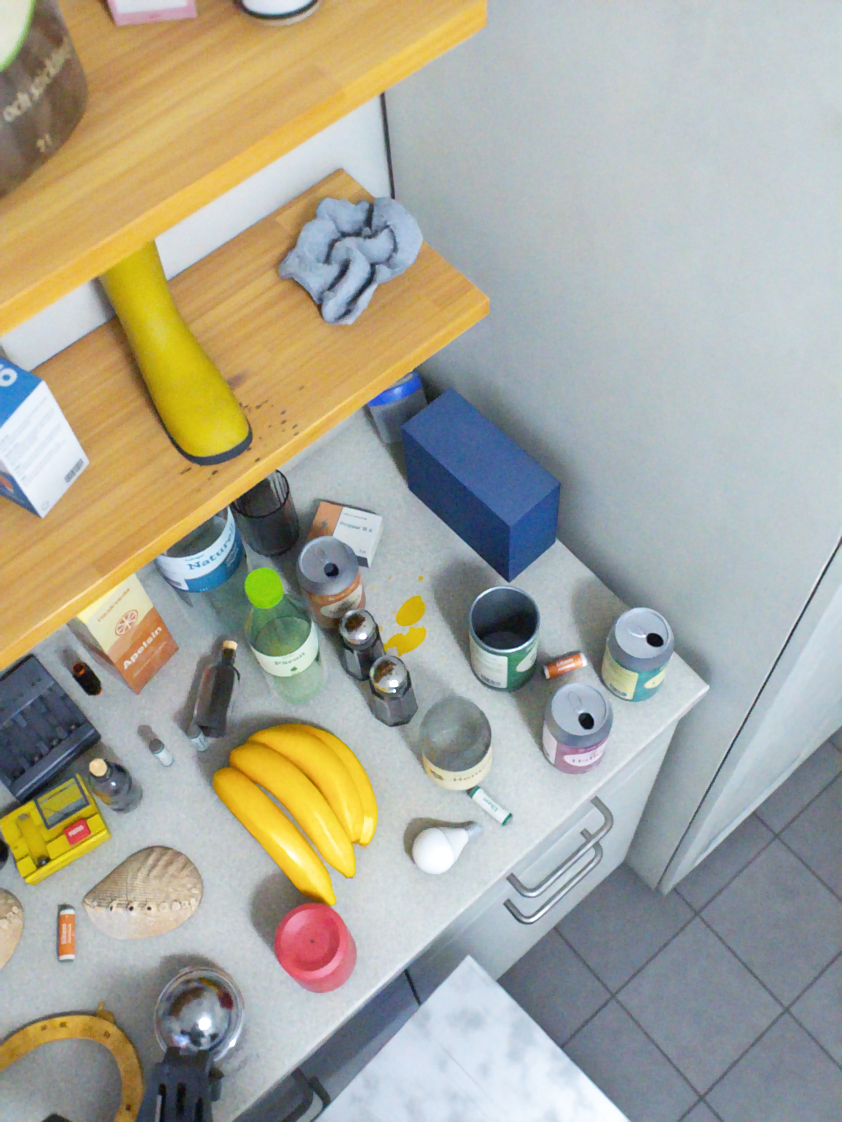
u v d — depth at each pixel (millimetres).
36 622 922
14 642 915
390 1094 1080
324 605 1244
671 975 1979
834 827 2079
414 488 1373
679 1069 1912
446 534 1362
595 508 1268
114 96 758
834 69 657
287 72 761
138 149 735
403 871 1187
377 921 1165
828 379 825
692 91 758
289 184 1102
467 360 1301
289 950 1078
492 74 927
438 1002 1115
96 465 987
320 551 1232
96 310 1044
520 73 896
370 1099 1079
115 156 733
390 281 1063
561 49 839
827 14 639
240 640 1313
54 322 1020
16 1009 1143
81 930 1175
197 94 755
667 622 1300
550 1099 1072
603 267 968
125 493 973
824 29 646
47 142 716
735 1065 1910
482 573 1337
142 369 972
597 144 873
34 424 901
